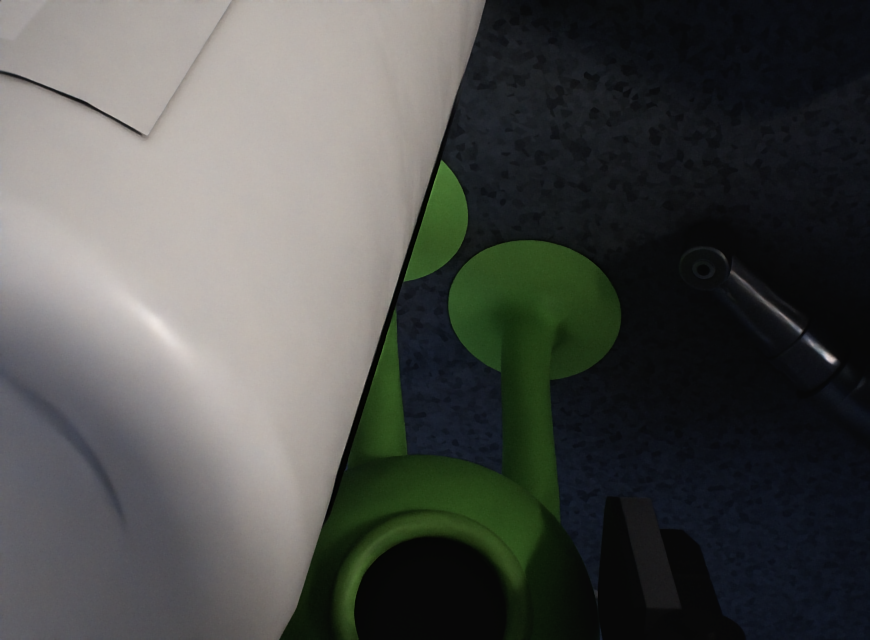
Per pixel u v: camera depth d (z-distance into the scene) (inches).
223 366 4.71
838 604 14.79
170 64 5.28
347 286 5.67
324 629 8.96
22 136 4.70
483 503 9.38
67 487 5.12
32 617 5.57
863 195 12.06
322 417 5.31
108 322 4.52
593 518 14.66
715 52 11.55
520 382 12.07
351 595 8.93
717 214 12.40
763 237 12.45
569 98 11.99
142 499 5.00
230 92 5.43
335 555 9.13
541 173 12.45
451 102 7.77
